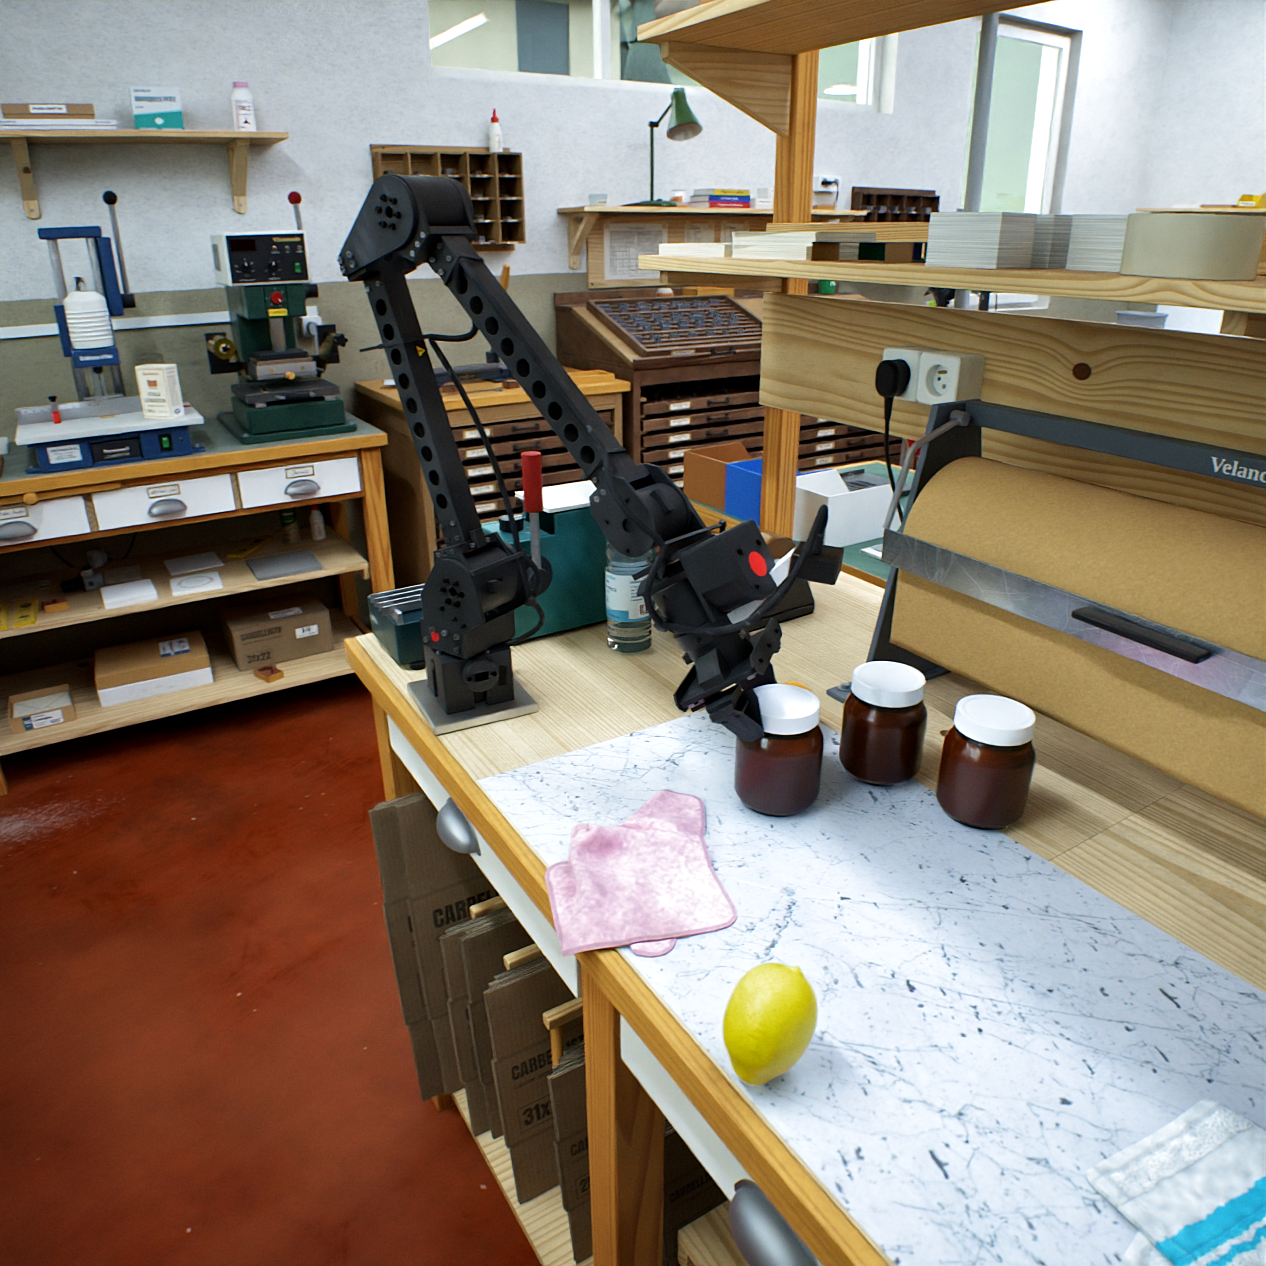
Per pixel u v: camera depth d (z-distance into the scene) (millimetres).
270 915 2093
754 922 766
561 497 1288
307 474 2696
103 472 2388
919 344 1240
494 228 3267
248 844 2341
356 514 3452
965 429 1069
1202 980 693
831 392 1403
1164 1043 639
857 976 708
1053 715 904
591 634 1319
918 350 1197
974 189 1131
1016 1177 548
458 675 1066
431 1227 1416
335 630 3258
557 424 891
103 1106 1610
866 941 743
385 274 971
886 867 831
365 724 2919
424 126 3118
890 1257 505
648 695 1146
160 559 3002
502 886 998
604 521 877
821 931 755
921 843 863
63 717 2632
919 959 723
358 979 1912
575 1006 1177
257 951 1985
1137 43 4814
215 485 2573
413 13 2977
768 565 839
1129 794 933
